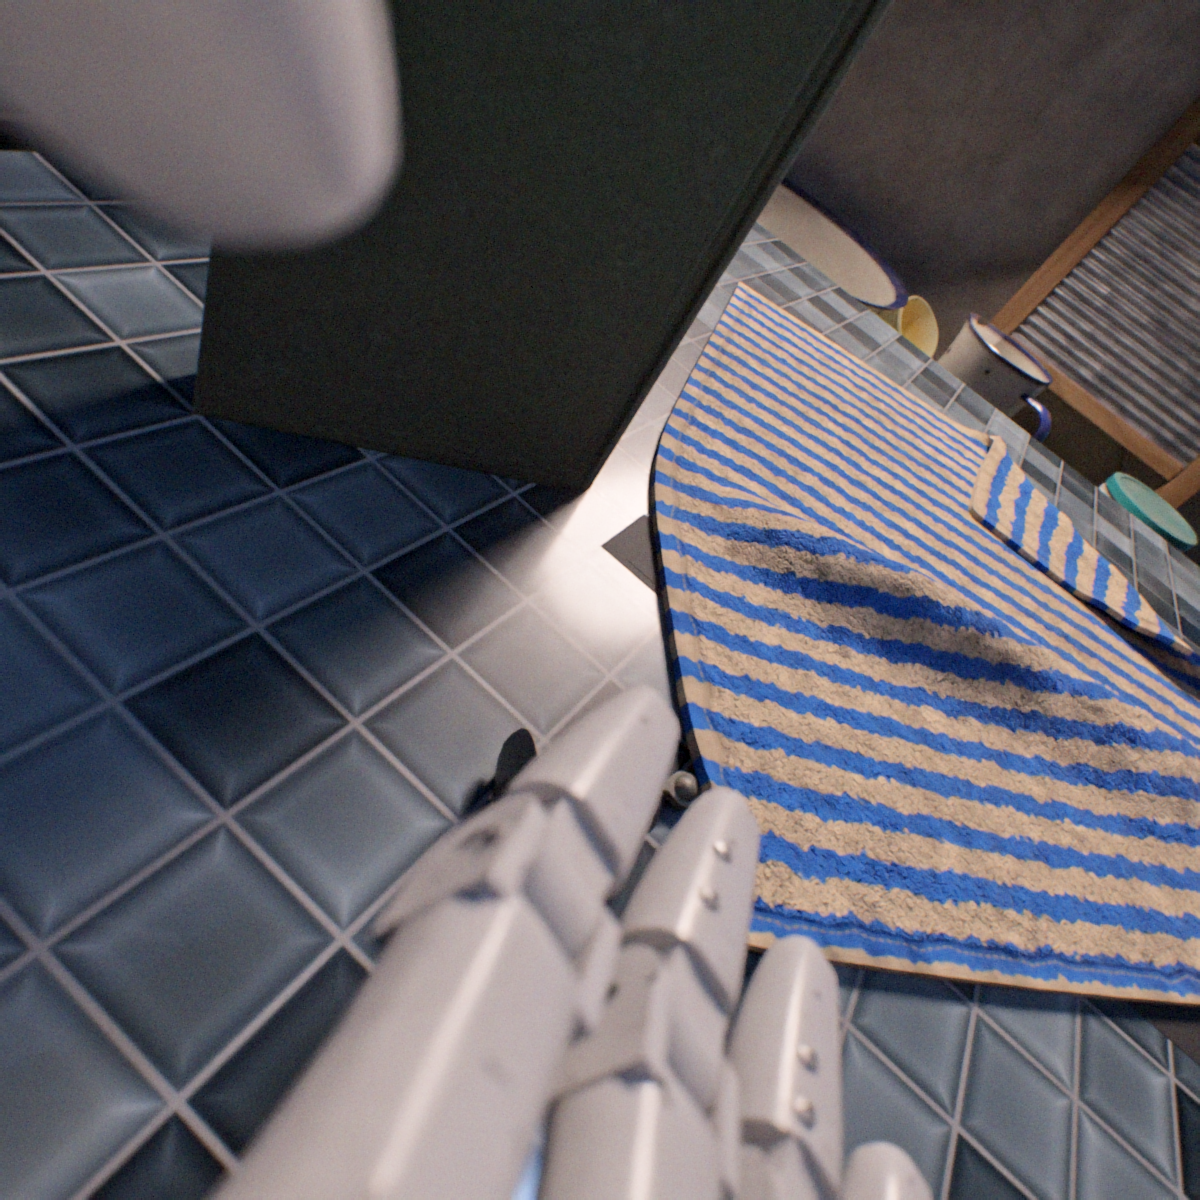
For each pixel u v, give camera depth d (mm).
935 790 245
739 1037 83
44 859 127
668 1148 52
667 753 87
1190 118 855
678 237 198
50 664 148
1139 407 951
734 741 216
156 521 180
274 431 217
